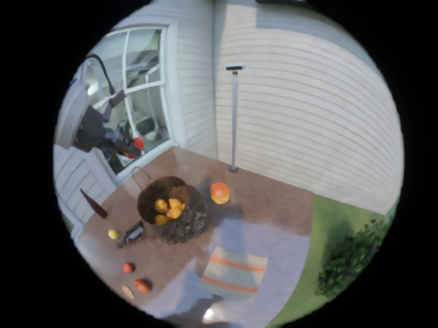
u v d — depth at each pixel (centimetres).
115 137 10.2
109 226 29.6
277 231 40.7
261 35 63.8
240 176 71.0
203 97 129.2
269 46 71.0
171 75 75.5
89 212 27.3
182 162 82.9
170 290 15.1
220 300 14.9
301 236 35.9
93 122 6.3
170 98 88.9
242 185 64.9
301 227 39.8
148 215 35.8
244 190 61.9
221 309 10.3
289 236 37.5
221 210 51.7
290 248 32.4
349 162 87.0
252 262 30.1
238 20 54.6
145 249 29.0
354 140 71.3
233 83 42.8
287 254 30.4
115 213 38.9
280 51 69.8
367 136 53.2
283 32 48.8
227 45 89.0
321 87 71.0
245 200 56.4
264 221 45.8
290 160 142.3
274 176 172.2
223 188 53.8
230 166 77.2
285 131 125.2
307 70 68.8
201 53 89.9
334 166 105.4
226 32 74.4
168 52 57.2
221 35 79.8
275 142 140.9
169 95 86.7
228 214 49.9
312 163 124.9
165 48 53.9
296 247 32.0
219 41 87.6
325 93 71.9
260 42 71.6
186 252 33.1
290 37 50.1
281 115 117.0
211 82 129.6
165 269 23.9
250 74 105.0
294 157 136.6
